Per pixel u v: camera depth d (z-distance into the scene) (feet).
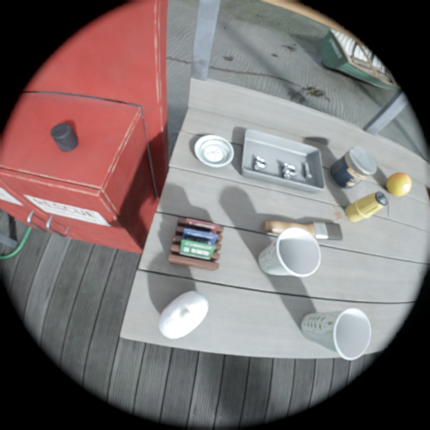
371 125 1.620
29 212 2.162
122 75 1.422
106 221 1.890
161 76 1.499
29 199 1.694
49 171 1.338
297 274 0.945
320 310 1.237
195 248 1.022
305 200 1.592
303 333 1.139
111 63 1.332
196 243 0.968
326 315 1.003
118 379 2.861
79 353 2.905
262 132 1.672
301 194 1.613
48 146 1.421
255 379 3.223
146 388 2.886
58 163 1.378
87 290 3.370
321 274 1.349
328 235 1.427
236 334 1.099
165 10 1.116
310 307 1.236
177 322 0.874
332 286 1.324
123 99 1.633
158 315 1.073
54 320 3.033
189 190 1.440
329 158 1.867
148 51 1.237
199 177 1.503
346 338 0.989
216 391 3.046
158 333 1.033
